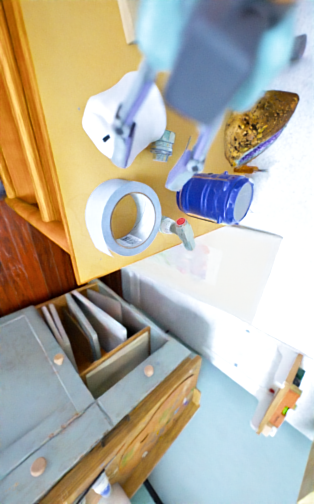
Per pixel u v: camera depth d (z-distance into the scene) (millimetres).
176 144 352
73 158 245
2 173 616
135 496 647
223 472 724
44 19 185
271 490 688
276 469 736
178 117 333
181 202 397
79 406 569
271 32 65
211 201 344
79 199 269
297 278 608
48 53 195
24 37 180
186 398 759
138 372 667
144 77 96
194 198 368
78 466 469
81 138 243
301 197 535
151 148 303
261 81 76
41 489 429
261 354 794
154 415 582
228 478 711
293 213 560
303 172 515
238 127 399
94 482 457
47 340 765
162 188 367
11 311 955
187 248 382
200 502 659
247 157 447
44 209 430
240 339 845
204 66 58
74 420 542
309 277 584
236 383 1012
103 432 520
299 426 779
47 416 550
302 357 649
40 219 463
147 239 326
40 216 476
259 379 843
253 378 865
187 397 764
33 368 670
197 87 64
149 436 620
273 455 770
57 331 836
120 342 879
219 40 53
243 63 56
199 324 1001
